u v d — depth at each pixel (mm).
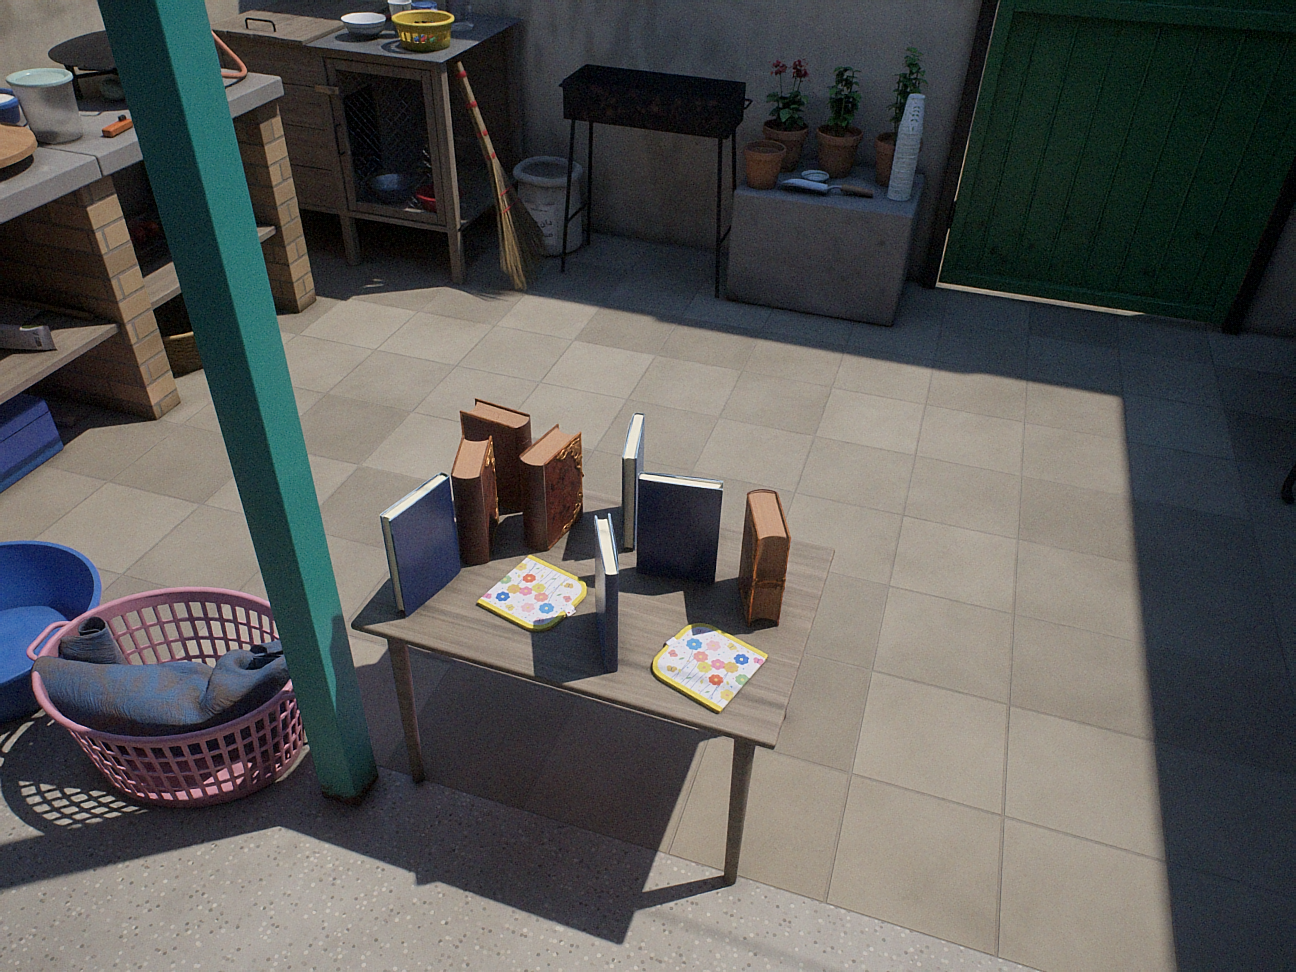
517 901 1825
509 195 3688
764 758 2089
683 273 3933
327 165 3701
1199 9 3106
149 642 2134
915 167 3674
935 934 1794
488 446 1813
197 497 2741
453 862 1884
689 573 1824
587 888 1848
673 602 1789
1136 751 2128
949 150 3604
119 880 1845
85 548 2565
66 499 2722
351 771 1912
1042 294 3747
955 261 3777
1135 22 3204
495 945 1759
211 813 1958
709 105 3384
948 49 3421
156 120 1188
